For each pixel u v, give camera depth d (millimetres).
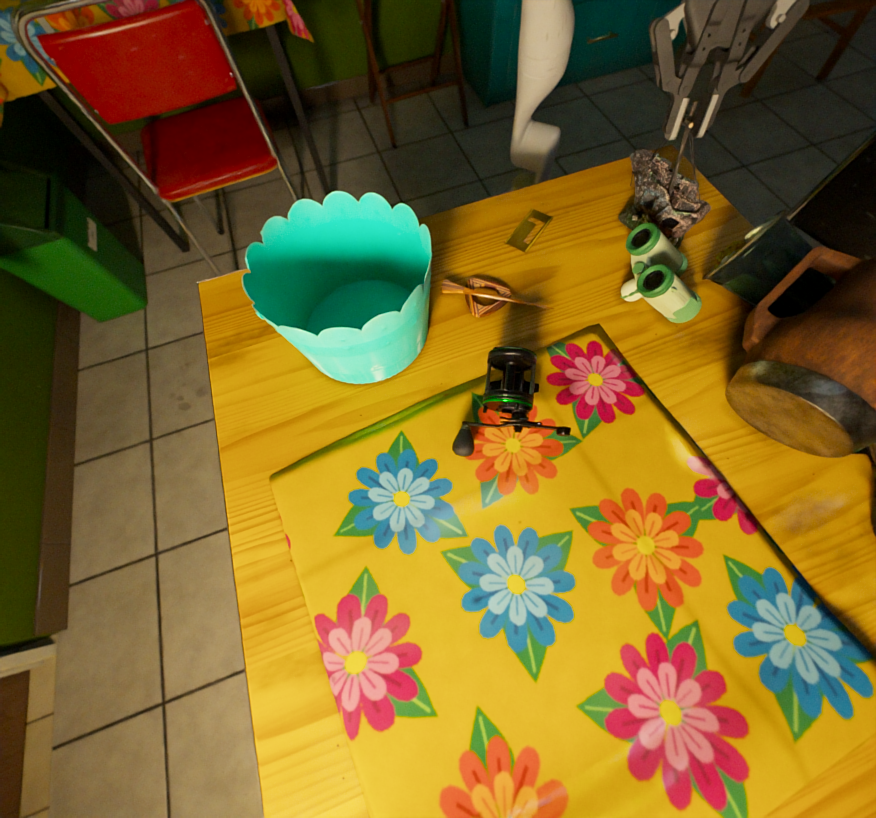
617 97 1860
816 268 366
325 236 414
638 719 294
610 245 498
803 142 1677
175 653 970
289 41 1669
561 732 293
